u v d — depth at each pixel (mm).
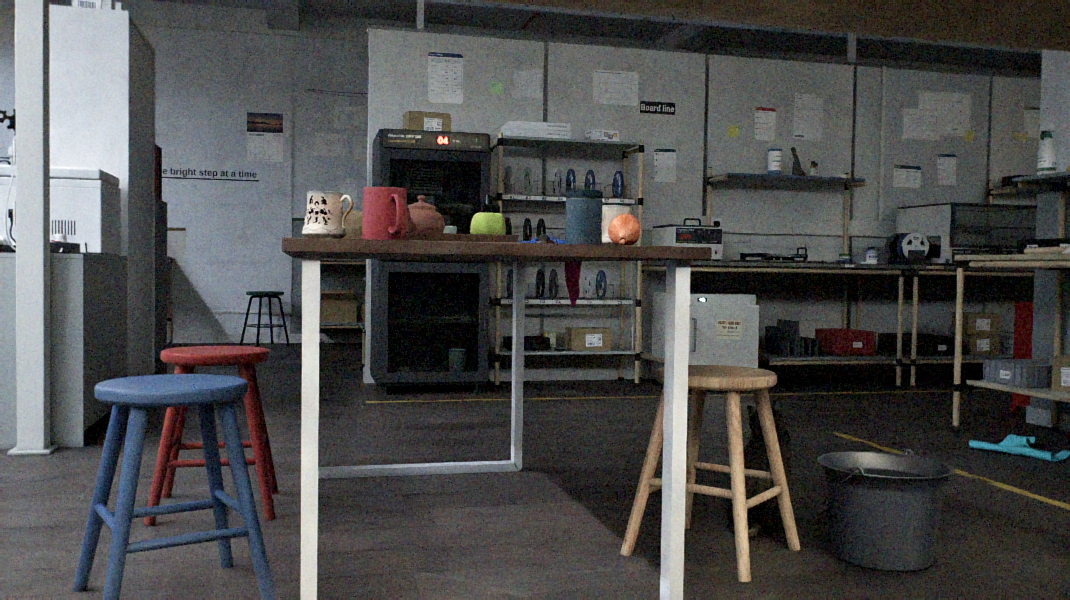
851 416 4543
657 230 5692
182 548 2274
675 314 1812
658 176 5942
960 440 3932
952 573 2178
